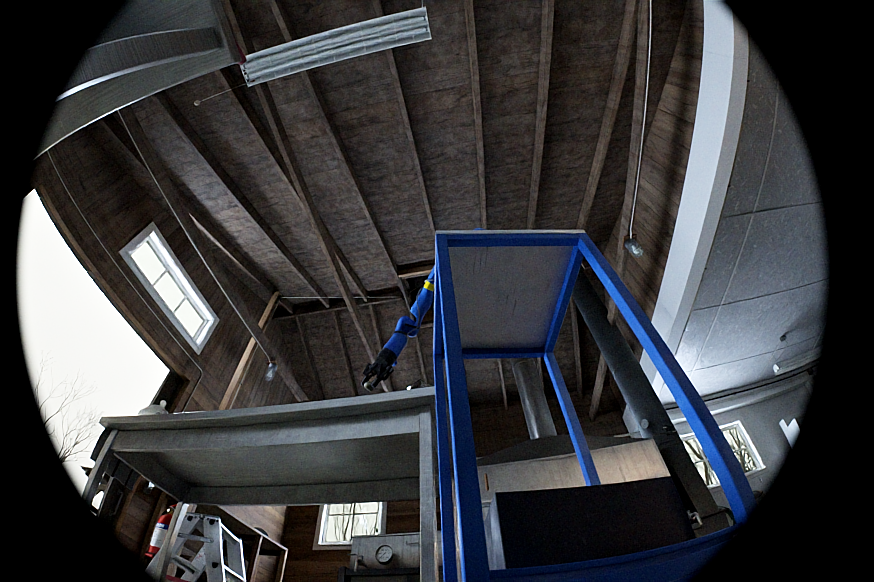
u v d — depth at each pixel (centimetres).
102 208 285.4
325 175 349.7
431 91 286.0
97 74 31.2
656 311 373.0
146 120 275.9
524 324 100.4
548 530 39.4
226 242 412.5
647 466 248.7
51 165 232.0
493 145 336.1
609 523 39.5
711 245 308.9
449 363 51.4
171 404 340.1
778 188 287.4
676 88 273.0
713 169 246.9
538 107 299.5
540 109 295.0
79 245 258.1
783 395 458.1
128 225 313.6
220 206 370.0
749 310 382.3
